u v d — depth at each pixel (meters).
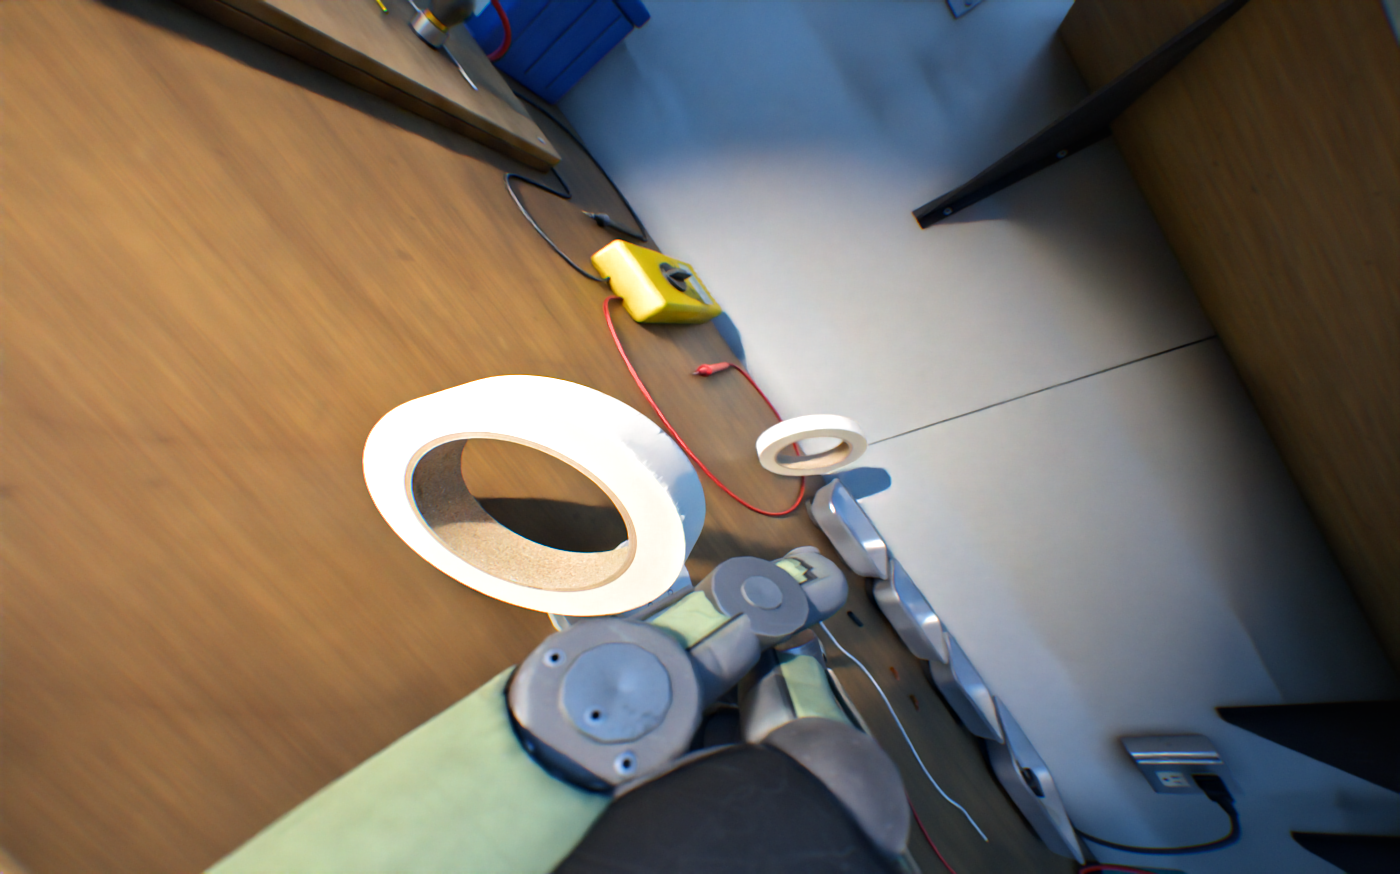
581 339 0.344
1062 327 0.527
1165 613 0.615
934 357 0.582
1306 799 0.654
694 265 0.632
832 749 0.053
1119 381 0.530
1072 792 0.778
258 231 0.188
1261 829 0.694
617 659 0.057
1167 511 0.567
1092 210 0.479
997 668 0.730
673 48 0.540
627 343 0.402
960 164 0.499
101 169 0.156
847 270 0.574
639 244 0.568
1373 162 0.268
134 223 0.155
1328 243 0.320
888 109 0.500
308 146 0.232
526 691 0.050
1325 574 0.540
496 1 0.392
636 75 0.563
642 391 0.376
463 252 0.287
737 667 0.067
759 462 0.507
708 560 0.326
